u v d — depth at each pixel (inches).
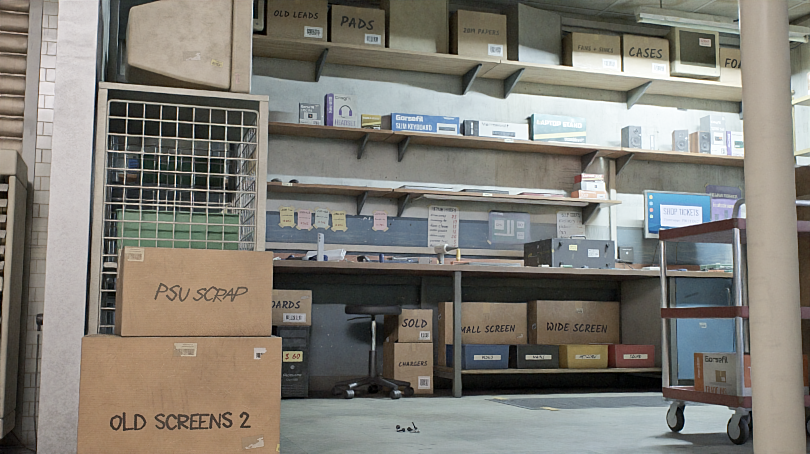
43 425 87.82
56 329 89.04
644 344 225.65
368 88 224.33
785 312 23.47
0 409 101.09
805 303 134.08
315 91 220.10
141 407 79.74
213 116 107.48
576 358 209.51
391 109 225.63
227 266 83.80
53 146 90.66
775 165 23.89
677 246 246.96
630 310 232.55
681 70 236.04
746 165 24.50
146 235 96.63
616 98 245.75
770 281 23.64
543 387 228.68
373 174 222.49
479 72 228.81
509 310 221.30
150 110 104.64
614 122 244.81
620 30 246.92
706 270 228.37
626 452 113.09
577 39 228.85
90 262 97.86
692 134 244.54
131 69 105.51
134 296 80.46
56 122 90.97
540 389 221.59
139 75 107.03
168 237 97.31
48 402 88.16
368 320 218.41
